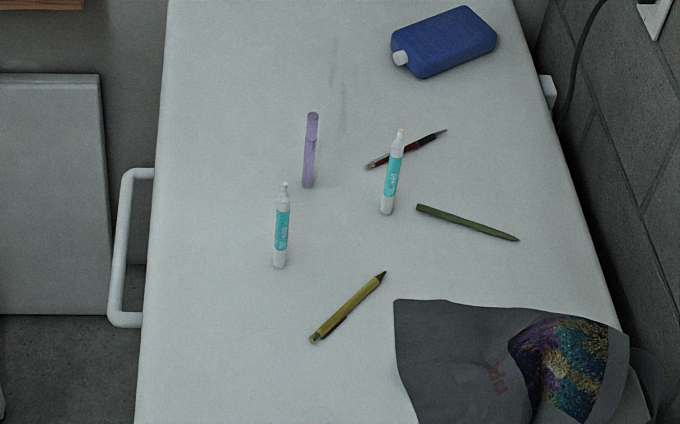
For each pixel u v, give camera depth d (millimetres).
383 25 1508
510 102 1387
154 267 1175
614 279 1364
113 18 1685
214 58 1449
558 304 1141
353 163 1299
